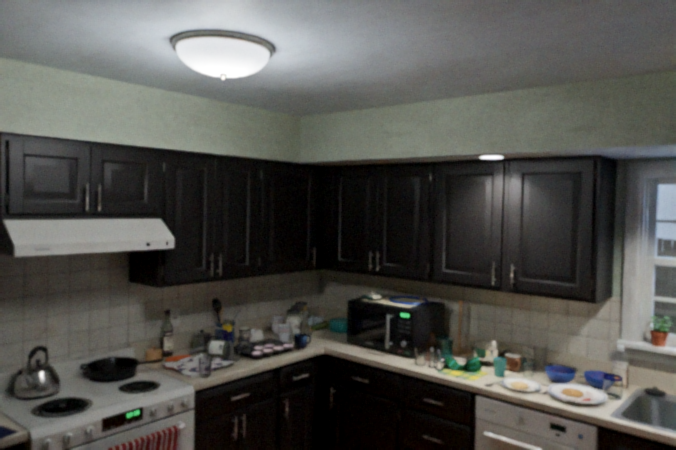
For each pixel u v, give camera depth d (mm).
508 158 3114
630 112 2429
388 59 2225
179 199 3081
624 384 2894
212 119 3186
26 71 2433
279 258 3683
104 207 2751
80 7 1711
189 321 3535
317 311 4437
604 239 2899
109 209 2771
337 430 3539
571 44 1980
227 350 3289
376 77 2542
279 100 3165
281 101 3194
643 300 2983
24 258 2783
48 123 2508
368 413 3376
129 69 2502
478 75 2465
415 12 1680
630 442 2440
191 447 2789
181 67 2438
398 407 3254
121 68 2487
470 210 3247
